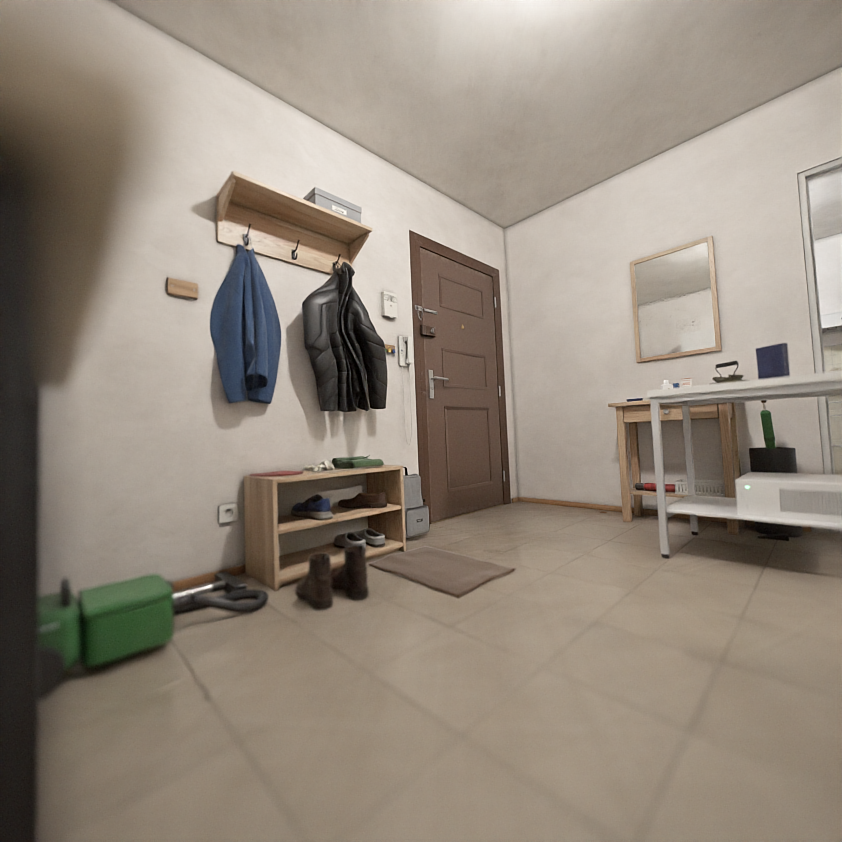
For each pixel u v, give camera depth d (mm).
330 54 1969
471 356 3268
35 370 132
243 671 1090
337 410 2347
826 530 2188
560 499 3313
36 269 134
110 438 1603
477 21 1840
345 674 1058
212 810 680
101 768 779
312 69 2044
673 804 657
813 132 2232
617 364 2989
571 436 3247
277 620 1393
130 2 1703
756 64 2119
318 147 2372
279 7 1746
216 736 852
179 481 1761
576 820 637
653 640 1164
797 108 2279
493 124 2457
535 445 3484
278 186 2178
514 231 3649
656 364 2798
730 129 2502
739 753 753
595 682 981
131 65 131
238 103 2053
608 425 3034
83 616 1113
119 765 784
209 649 1215
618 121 2474
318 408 2261
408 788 707
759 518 1654
